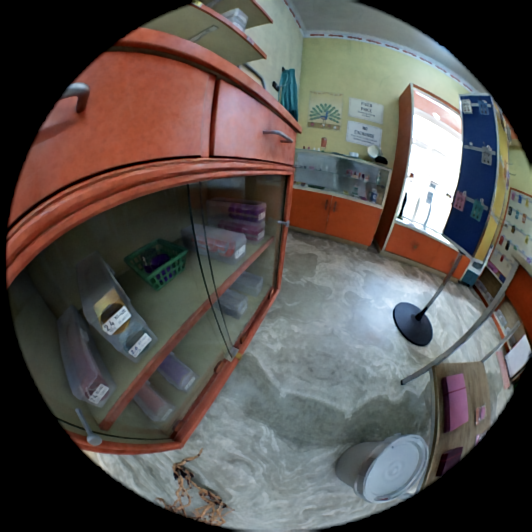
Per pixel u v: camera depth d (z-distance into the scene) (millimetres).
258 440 295
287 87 820
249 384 495
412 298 954
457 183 337
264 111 227
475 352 346
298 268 1204
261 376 531
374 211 1325
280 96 817
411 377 391
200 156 161
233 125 178
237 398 437
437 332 639
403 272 1277
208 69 78
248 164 255
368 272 1230
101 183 59
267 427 345
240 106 167
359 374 527
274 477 153
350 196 1360
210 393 370
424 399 309
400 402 353
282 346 663
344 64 695
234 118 172
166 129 94
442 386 205
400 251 1385
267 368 565
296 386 500
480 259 303
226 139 181
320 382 513
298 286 1030
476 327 167
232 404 411
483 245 261
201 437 262
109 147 51
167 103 75
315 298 946
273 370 559
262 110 220
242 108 173
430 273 1308
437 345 555
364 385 476
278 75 708
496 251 609
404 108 699
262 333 716
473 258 303
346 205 1419
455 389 150
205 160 167
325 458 217
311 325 774
